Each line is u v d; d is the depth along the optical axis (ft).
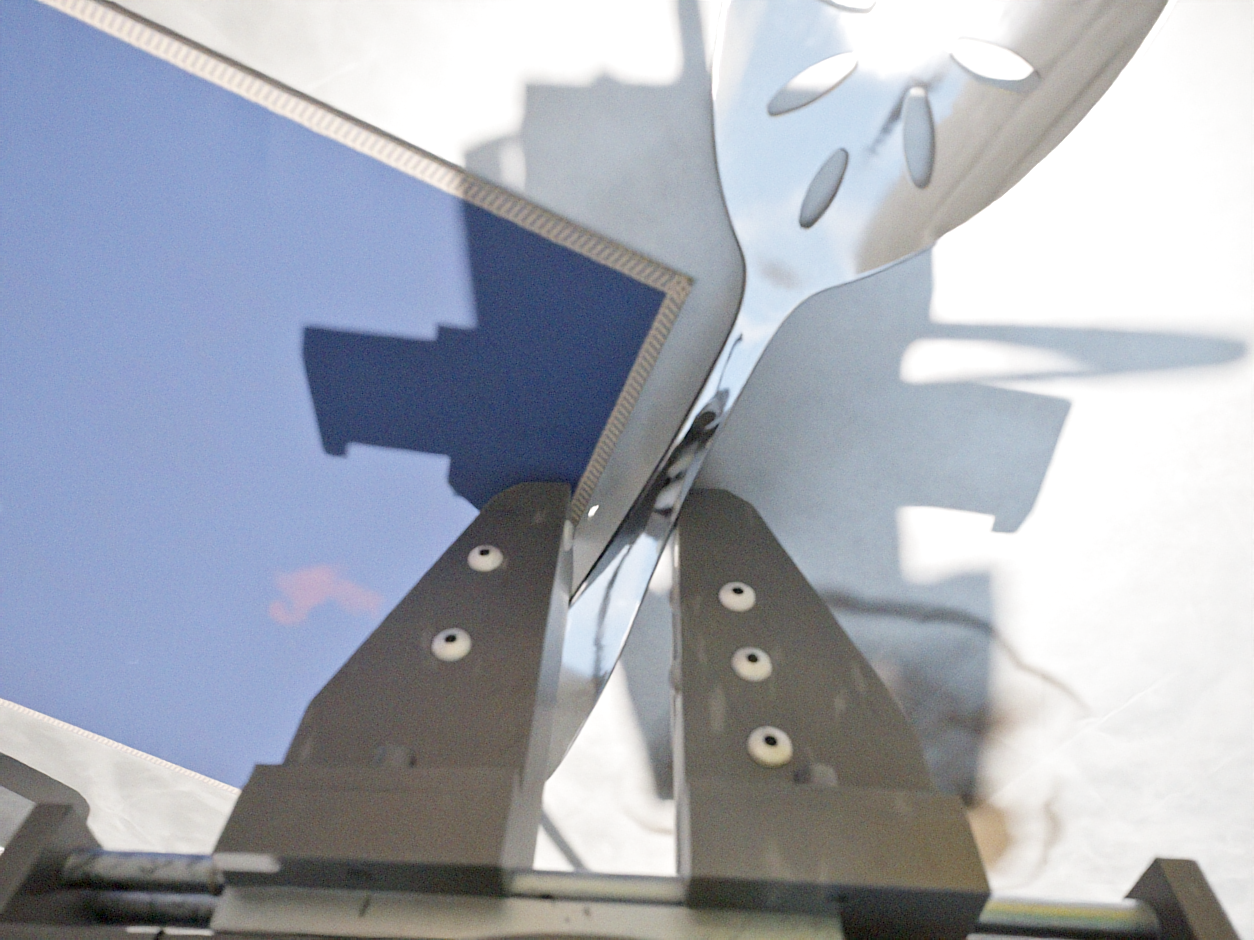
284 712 0.757
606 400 0.516
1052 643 0.571
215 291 0.522
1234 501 0.490
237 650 0.718
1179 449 0.478
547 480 0.558
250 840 0.307
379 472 0.580
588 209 0.460
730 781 0.328
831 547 0.559
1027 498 0.513
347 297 0.507
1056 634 0.567
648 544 0.514
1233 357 0.445
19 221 0.518
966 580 0.555
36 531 0.677
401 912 0.309
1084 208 0.417
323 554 0.635
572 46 0.416
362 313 0.512
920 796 0.325
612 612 0.544
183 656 0.736
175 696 0.772
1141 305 0.438
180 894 0.338
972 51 0.388
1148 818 0.649
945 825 0.313
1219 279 0.425
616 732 0.705
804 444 0.519
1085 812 0.658
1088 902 0.328
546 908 0.311
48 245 0.524
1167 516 0.503
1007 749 0.635
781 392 0.502
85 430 0.606
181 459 0.606
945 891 0.294
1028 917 0.323
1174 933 0.312
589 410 0.522
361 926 0.305
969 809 0.678
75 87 0.464
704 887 0.301
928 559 0.551
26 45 0.456
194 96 0.455
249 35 0.441
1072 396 0.472
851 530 0.549
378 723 0.377
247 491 0.612
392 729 0.375
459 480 0.572
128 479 0.626
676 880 0.334
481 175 0.460
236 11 0.436
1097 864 0.690
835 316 0.470
